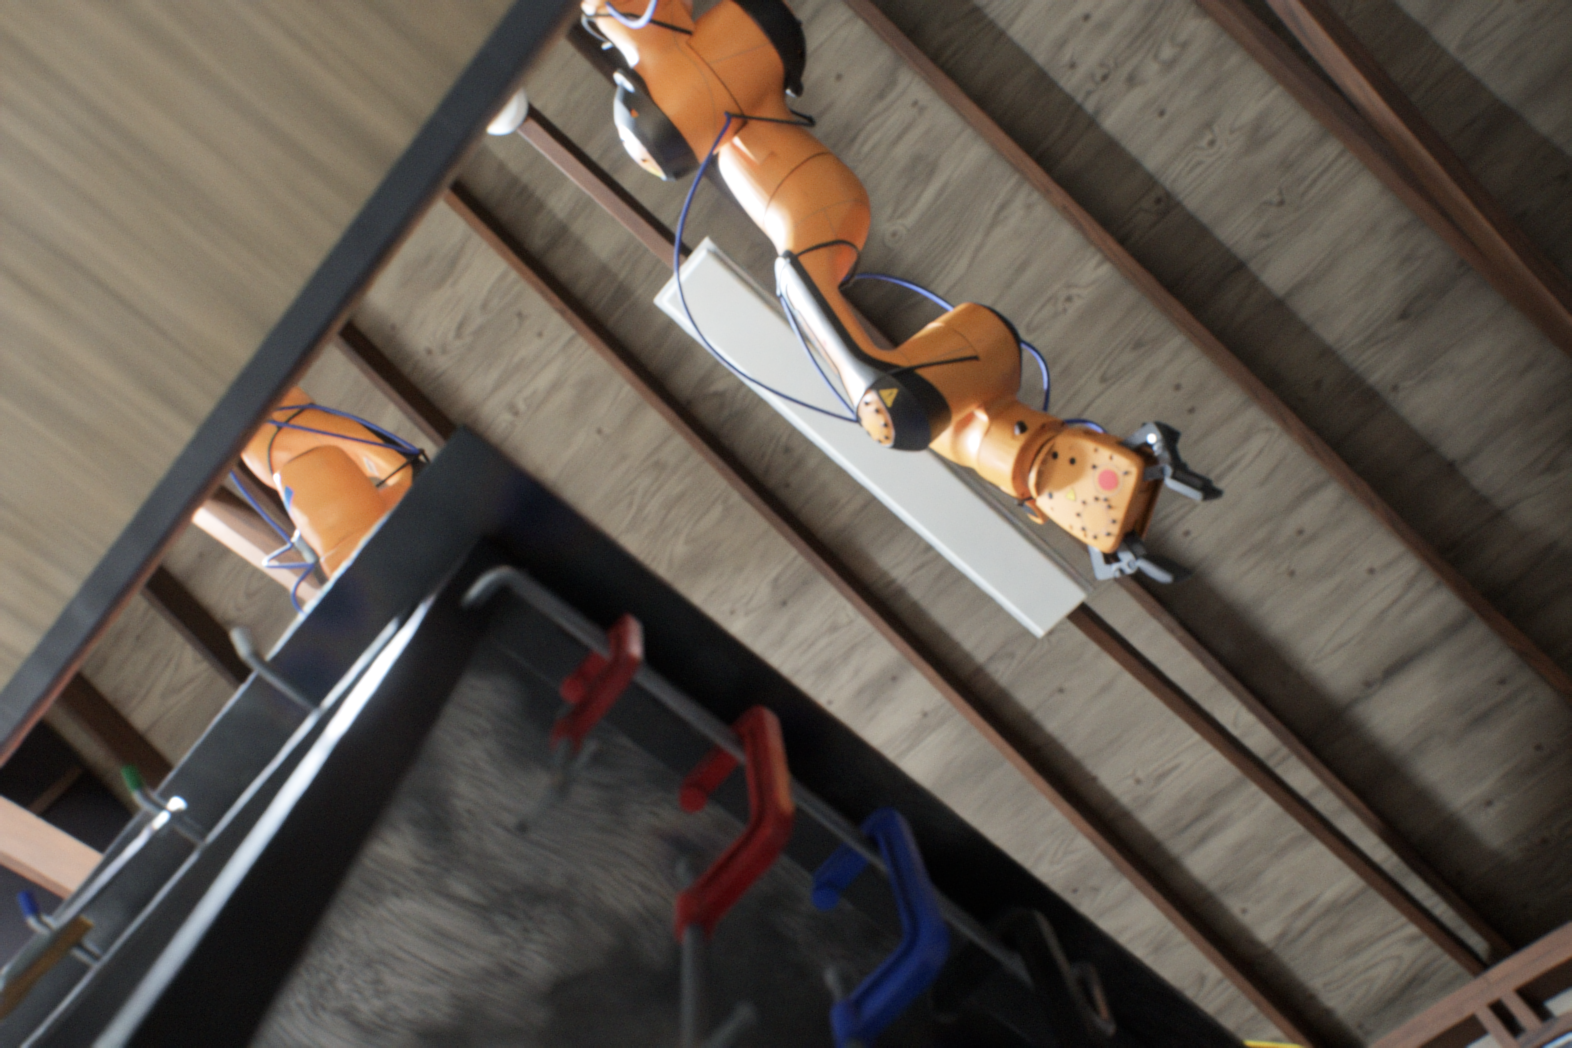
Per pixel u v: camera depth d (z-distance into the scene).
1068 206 3.003
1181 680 3.320
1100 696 3.384
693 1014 0.532
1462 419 3.018
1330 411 3.089
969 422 1.145
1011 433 1.105
